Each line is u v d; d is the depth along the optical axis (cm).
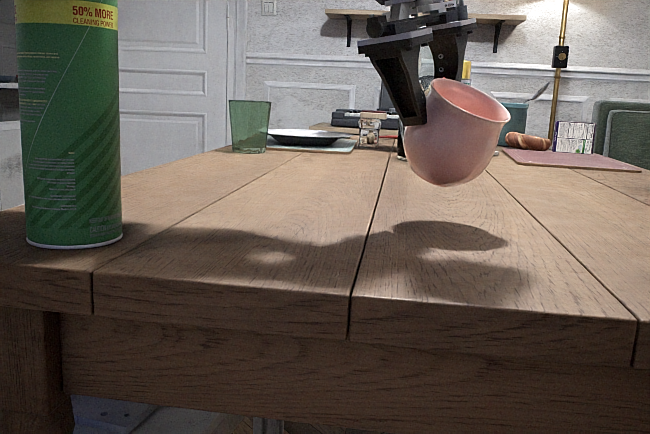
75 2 37.7
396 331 34.5
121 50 317.4
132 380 44.9
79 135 39.5
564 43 293.4
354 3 303.5
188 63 318.8
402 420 42.5
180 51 317.1
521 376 40.6
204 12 313.4
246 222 51.7
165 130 326.6
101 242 41.9
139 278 36.1
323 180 77.8
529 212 62.8
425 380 41.7
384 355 41.7
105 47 39.8
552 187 81.3
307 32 309.6
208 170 81.9
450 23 52.4
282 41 312.3
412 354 41.4
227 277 36.6
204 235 46.5
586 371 39.9
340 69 311.1
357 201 64.0
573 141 135.0
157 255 40.5
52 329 44.3
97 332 44.5
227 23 313.2
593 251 47.1
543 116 301.2
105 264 38.4
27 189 40.6
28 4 37.5
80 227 40.7
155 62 318.7
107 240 42.4
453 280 38.0
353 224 52.8
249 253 42.1
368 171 88.7
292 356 42.7
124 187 65.8
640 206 69.4
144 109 323.9
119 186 43.3
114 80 41.2
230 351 43.3
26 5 37.6
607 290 37.9
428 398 41.9
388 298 34.2
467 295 35.2
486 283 37.7
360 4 303.2
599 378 39.9
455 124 48.2
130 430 68.1
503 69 298.9
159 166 83.7
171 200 59.7
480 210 62.0
